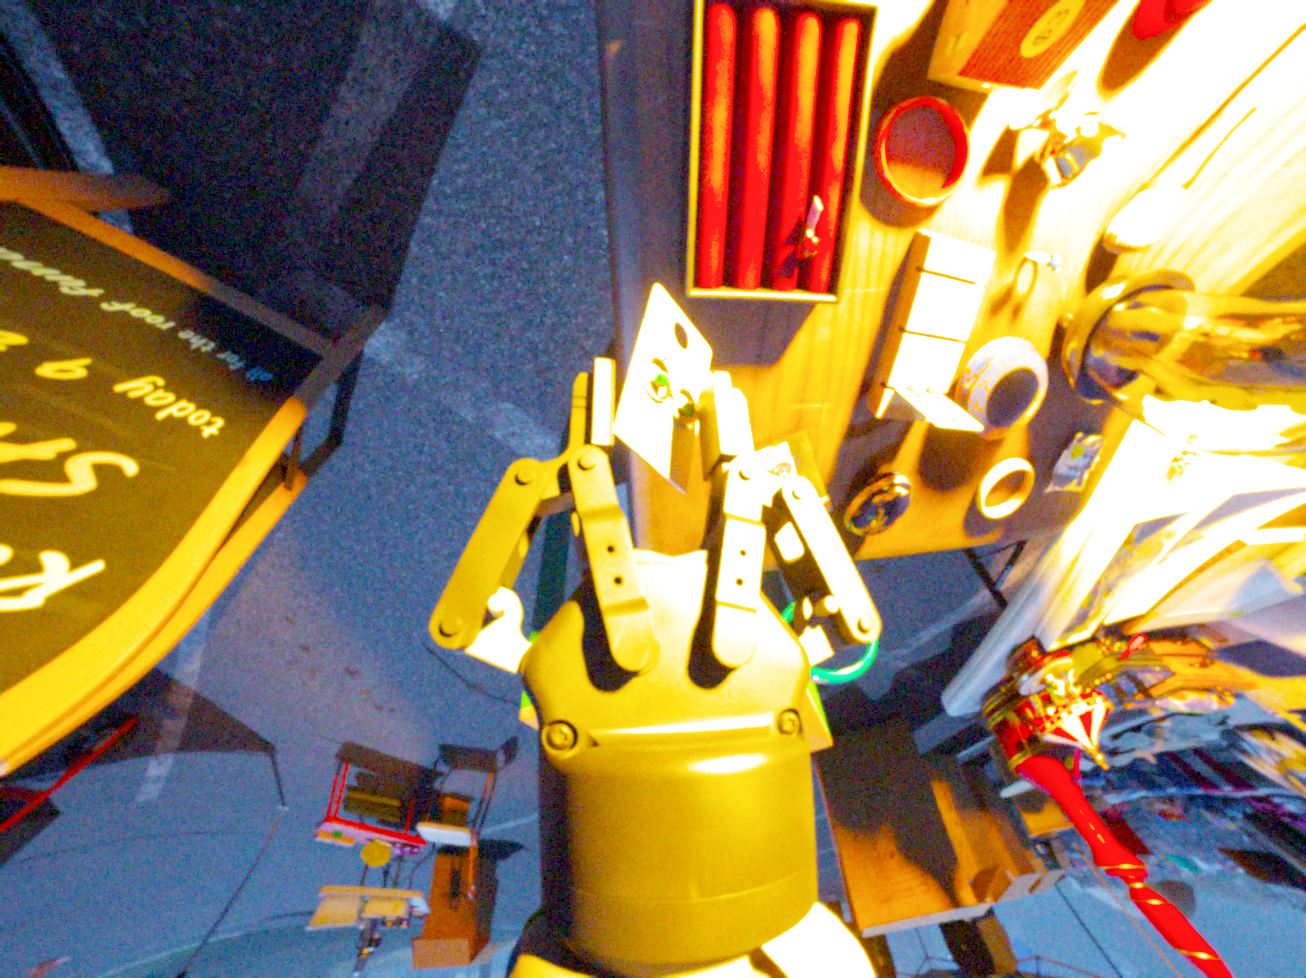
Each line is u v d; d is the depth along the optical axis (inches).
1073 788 25.28
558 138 32.10
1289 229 12.18
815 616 5.80
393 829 155.50
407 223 34.69
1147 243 10.88
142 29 25.55
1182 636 32.16
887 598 71.78
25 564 17.40
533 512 5.48
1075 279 12.66
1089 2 7.18
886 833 83.59
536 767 105.08
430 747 96.83
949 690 34.56
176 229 31.57
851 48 8.21
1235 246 12.28
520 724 89.25
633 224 11.57
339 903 103.13
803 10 7.76
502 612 4.91
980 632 83.68
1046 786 26.22
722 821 3.44
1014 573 72.42
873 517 16.27
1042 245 11.98
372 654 72.02
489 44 26.93
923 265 11.70
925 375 13.82
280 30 25.38
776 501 6.31
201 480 22.97
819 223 10.95
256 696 82.80
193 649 71.04
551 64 28.37
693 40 7.98
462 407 46.09
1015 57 7.77
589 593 5.13
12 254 22.94
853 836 85.48
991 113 9.70
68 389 20.93
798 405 15.32
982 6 7.58
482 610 4.76
